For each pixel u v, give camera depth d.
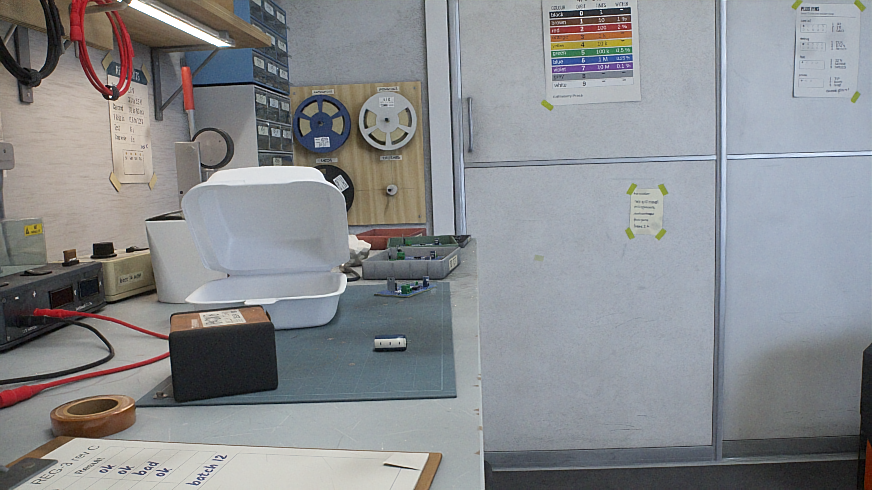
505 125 2.221
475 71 2.204
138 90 1.274
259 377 0.462
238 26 1.192
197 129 1.507
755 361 2.319
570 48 2.183
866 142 2.219
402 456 0.347
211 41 1.225
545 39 2.178
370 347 0.572
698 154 2.208
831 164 2.232
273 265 0.772
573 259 2.264
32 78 0.564
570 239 2.256
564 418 2.329
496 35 2.188
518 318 2.294
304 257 0.779
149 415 0.431
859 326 2.292
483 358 2.315
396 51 2.184
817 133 2.222
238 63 1.487
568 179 2.234
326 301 0.642
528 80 2.201
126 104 1.228
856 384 2.316
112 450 0.364
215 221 0.728
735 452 2.352
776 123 2.224
